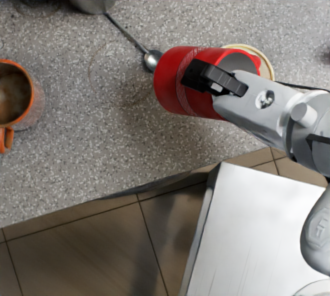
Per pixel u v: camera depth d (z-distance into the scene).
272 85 0.803
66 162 1.080
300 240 0.712
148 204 1.986
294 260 1.132
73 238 1.984
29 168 1.080
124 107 1.082
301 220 1.135
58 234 1.985
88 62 1.085
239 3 1.087
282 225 1.135
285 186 1.137
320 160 0.752
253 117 0.802
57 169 1.080
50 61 1.086
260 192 1.137
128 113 1.082
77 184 1.079
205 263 1.133
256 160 1.988
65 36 1.087
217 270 1.133
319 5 1.086
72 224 1.985
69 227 1.985
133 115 1.082
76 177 1.079
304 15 1.086
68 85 1.084
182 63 0.927
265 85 0.808
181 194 1.986
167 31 1.086
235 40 1.085
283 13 1.086
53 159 1.080
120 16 1.088
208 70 0.819
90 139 1.081
